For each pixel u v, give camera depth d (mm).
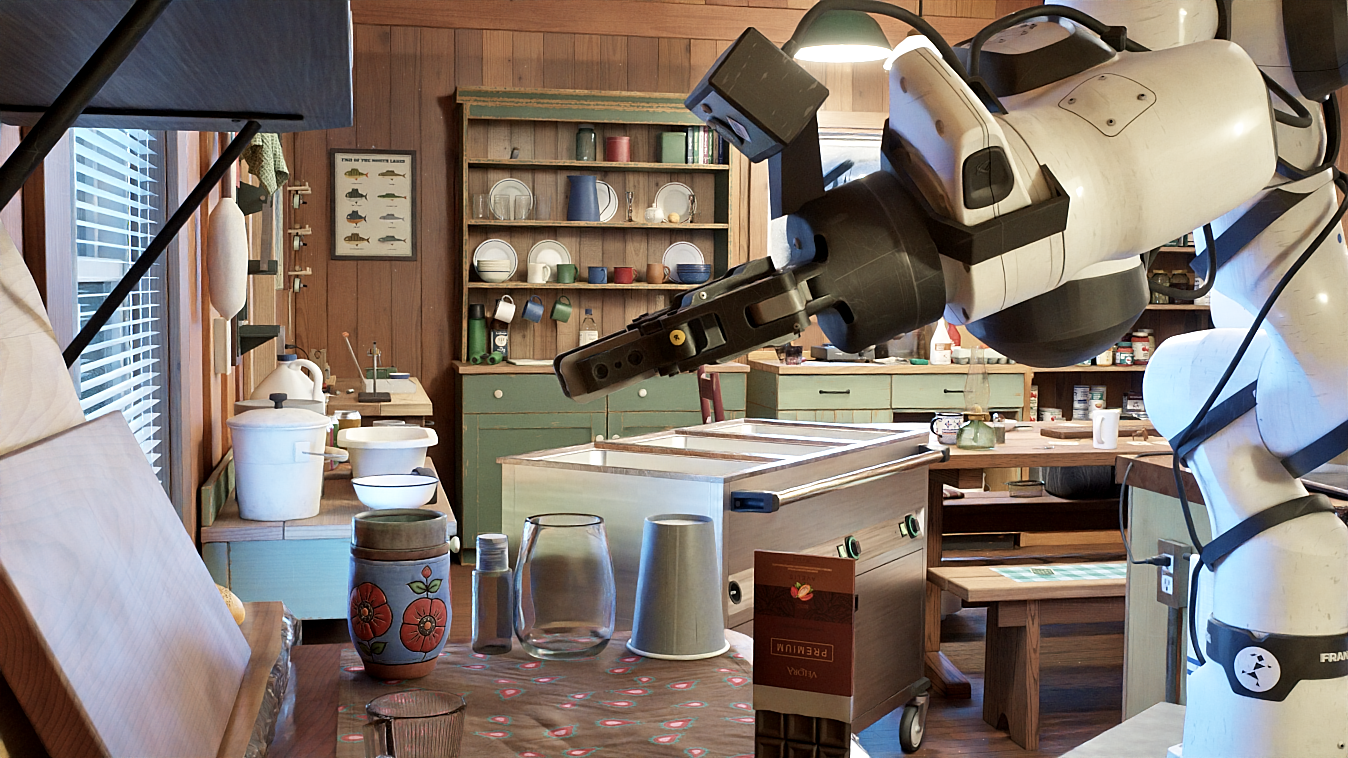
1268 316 1151
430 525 1146
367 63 6562
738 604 3005
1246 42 1011
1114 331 767
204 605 992
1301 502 1199
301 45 753
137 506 944
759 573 915
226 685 936
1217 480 1220
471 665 1203
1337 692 1188
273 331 3225
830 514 3370
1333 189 1145
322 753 980
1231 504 1211
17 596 633
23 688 634
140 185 2279
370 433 3119
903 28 7061
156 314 2296
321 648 1258
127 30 569
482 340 6622
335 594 2601
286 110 1046
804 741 913
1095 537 7046
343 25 693
